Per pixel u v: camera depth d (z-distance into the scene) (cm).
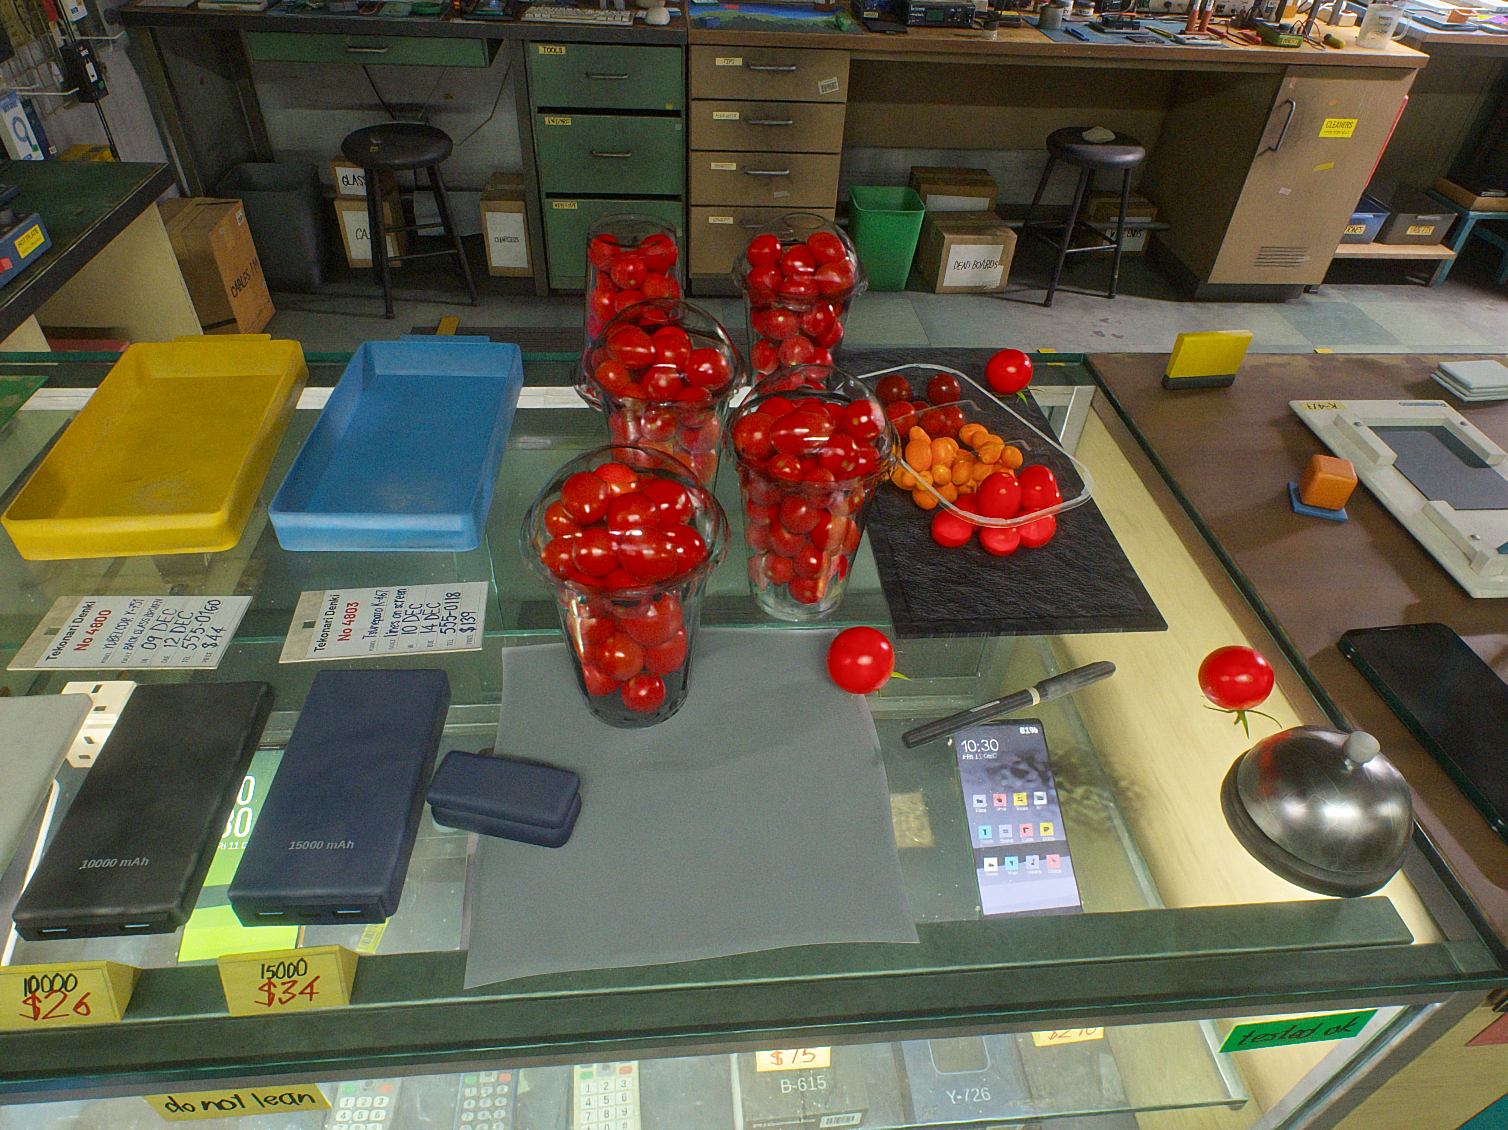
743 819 46.7
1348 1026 46.4
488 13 241.4
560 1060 40.3
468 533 59.9
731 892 43.7
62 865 41.4
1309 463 68.9
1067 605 59.4
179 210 248.5
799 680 53.9
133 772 45.2
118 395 70.2
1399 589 62.8
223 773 45.4
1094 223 326.3
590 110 307.2
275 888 40.4
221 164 291.8
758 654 55.2
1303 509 68.5
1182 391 81.6
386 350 75.4
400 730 47.1
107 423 68.4
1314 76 268.4
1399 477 71.2
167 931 40.6
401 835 42.8
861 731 51.2
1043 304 306.8
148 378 74.2
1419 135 347.5
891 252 299.5
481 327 276.4
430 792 43.8
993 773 49.7
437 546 60.4
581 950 41.2
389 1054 37.8
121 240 160.9
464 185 329.4
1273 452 74.9
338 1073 39.2
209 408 71.5
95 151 215.0
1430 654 56.8
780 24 255.6
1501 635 59.9
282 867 41.2
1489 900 45.5
